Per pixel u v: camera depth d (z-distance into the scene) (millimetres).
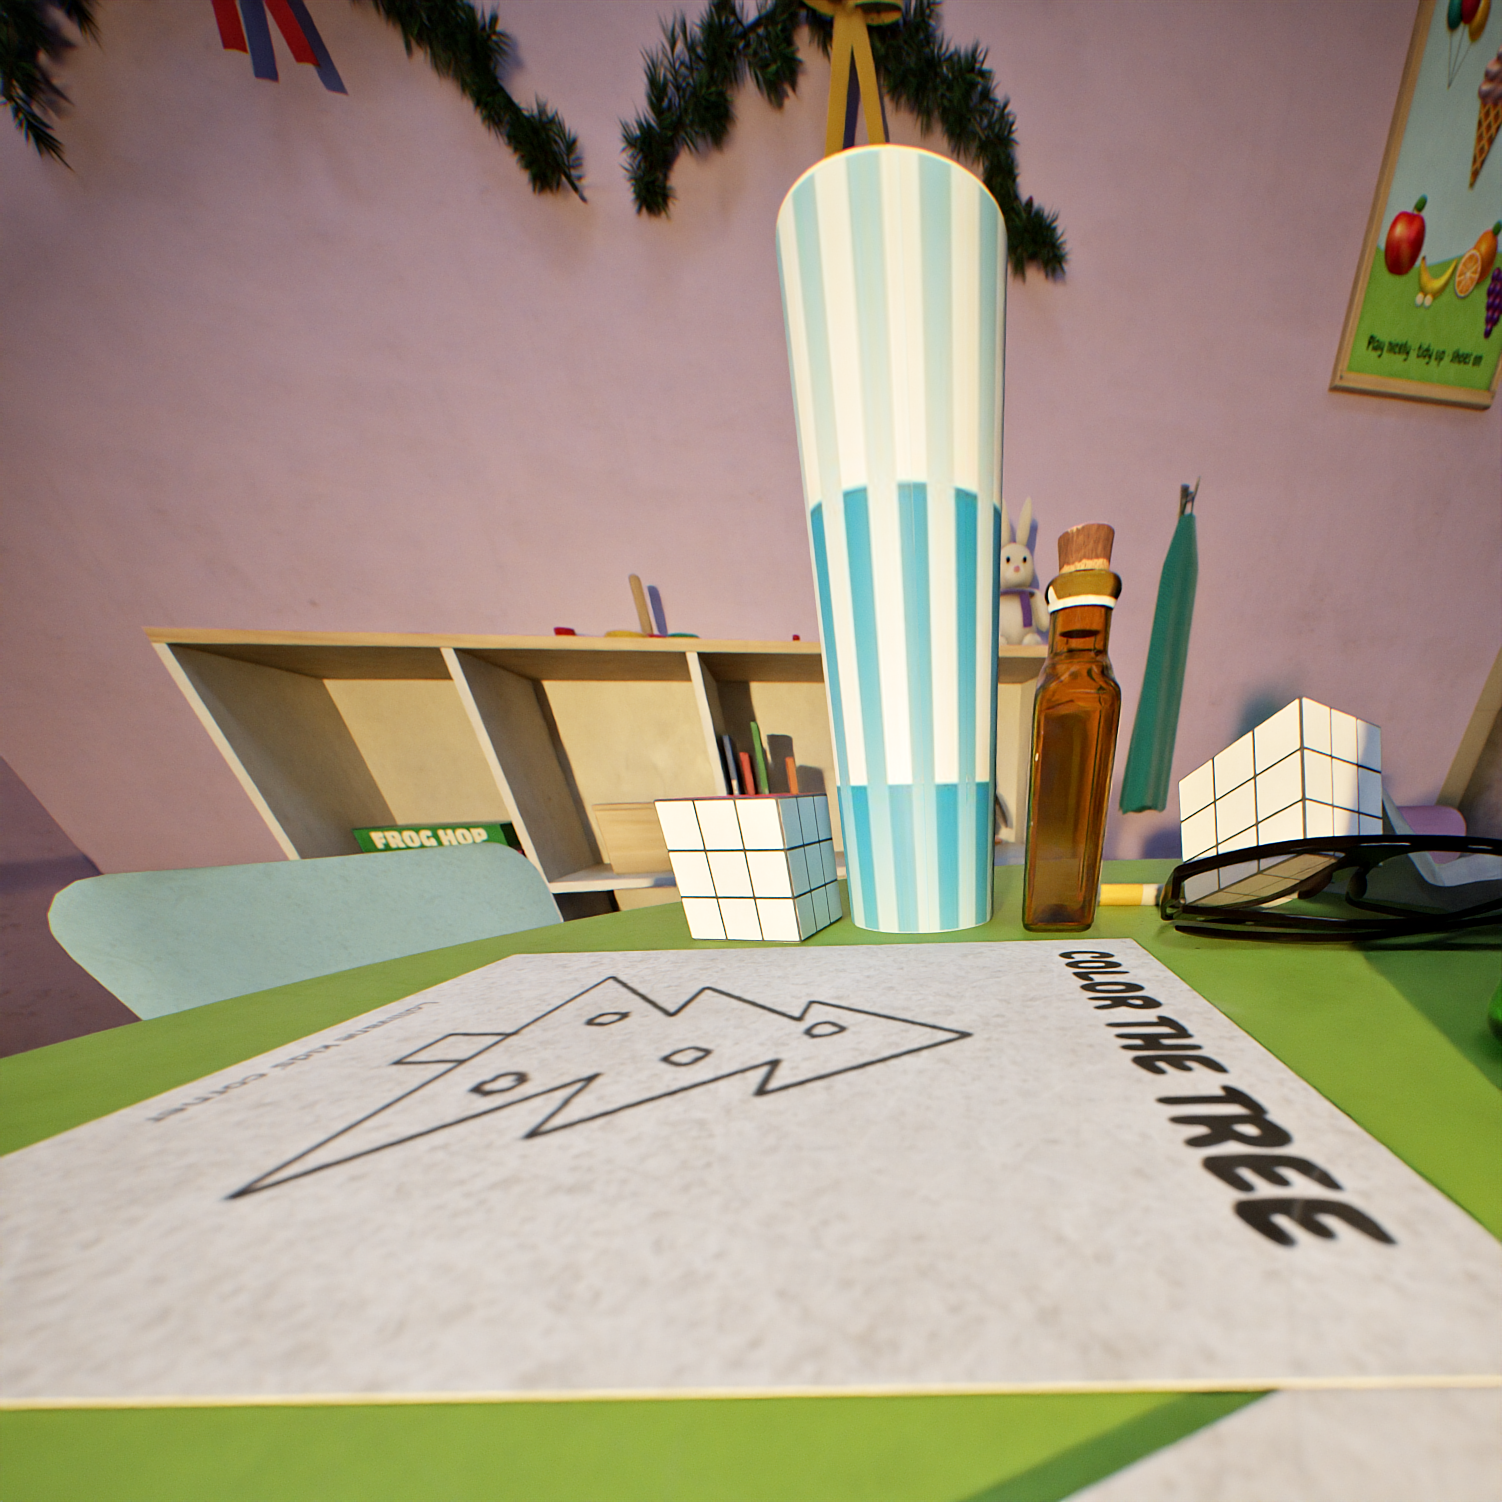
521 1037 159
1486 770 1798
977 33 903
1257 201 1068
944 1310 73
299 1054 152
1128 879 385
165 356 886
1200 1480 55
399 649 893
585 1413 64
